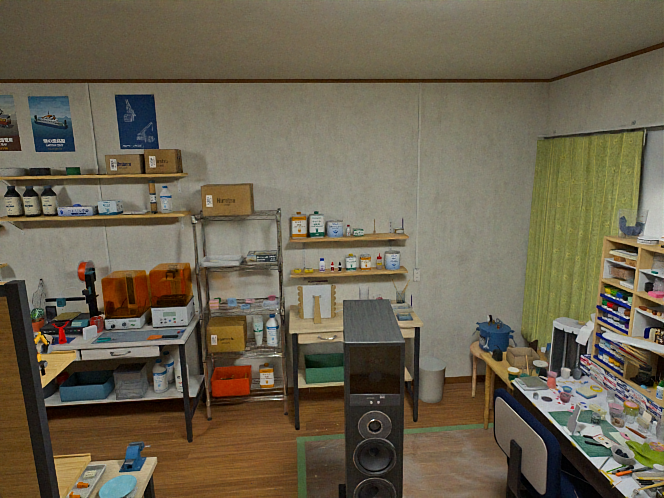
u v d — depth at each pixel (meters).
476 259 3.326
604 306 2.099
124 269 3.093
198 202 3.050
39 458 0.931
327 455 2.678
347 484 1.547
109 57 2.265
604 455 1.627
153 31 1.833
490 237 3.302
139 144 2.939
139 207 3.020
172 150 2.792
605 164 2.480
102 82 2.834
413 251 3.267
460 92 3.071
